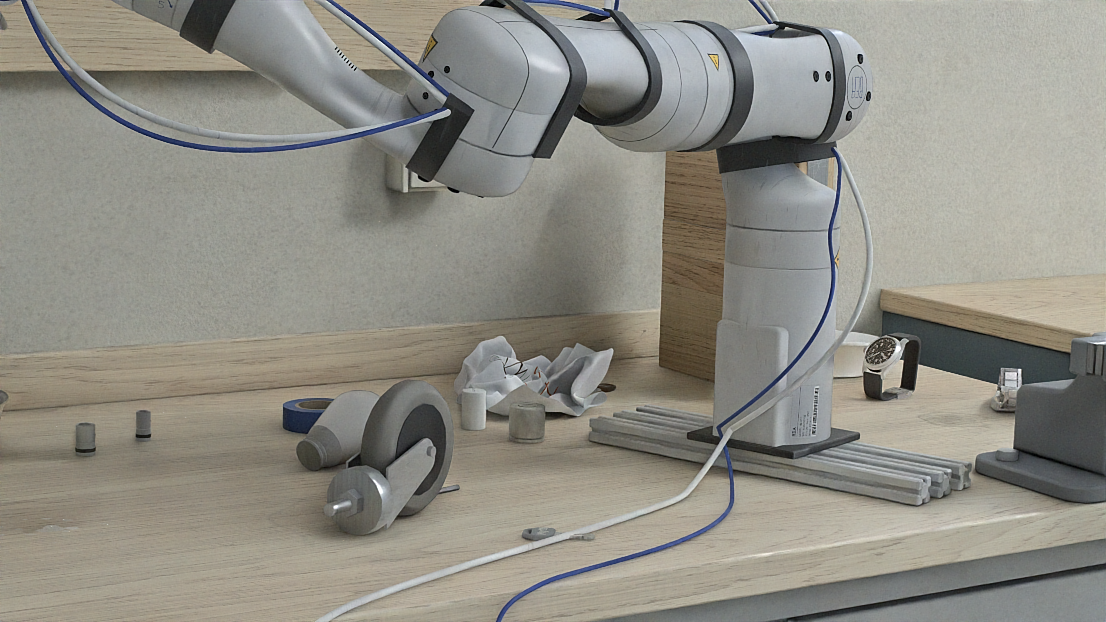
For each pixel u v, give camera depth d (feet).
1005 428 6.110
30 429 5.764
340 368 6.520
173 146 6.173
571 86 4.218
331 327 6.534
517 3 4.298
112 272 6.135
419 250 6.653
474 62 4.109
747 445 5.427
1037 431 5.520
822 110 5.196
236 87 6.248
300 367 6.448
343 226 6.502
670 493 5.232
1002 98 7.837
